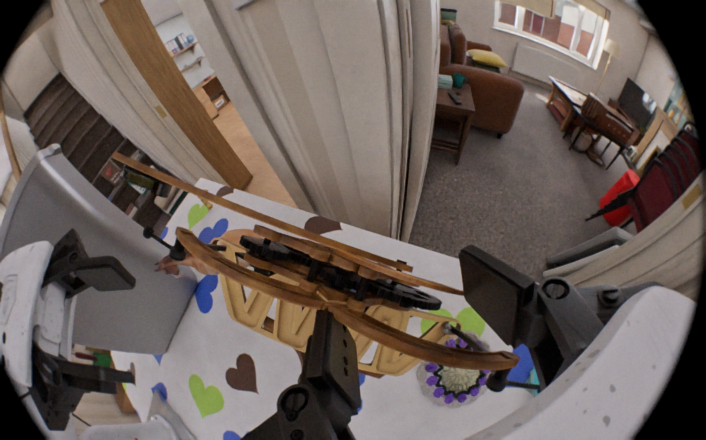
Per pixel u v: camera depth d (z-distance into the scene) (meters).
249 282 0.070
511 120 1.163
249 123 0.372
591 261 0.406
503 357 0.054
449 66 1.122
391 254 0.313
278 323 0.136
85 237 0.127
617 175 0.797
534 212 0.999
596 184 0.887
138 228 0.278
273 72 0.256
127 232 0.210
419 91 0.312
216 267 0.071
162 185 0.074
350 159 0.377
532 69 1.727
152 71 0.642
